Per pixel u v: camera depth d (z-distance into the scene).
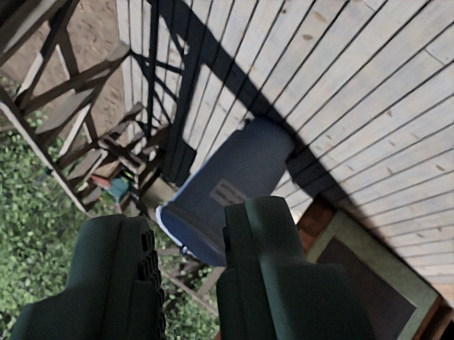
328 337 0.060
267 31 2.303
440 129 2.118
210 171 2.928
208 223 2.799
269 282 0.069
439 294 3.614
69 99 3.389
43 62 2.590
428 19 1.659
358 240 3.449
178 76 3.411
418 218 2.877
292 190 3.810
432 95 1.949
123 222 0.089
